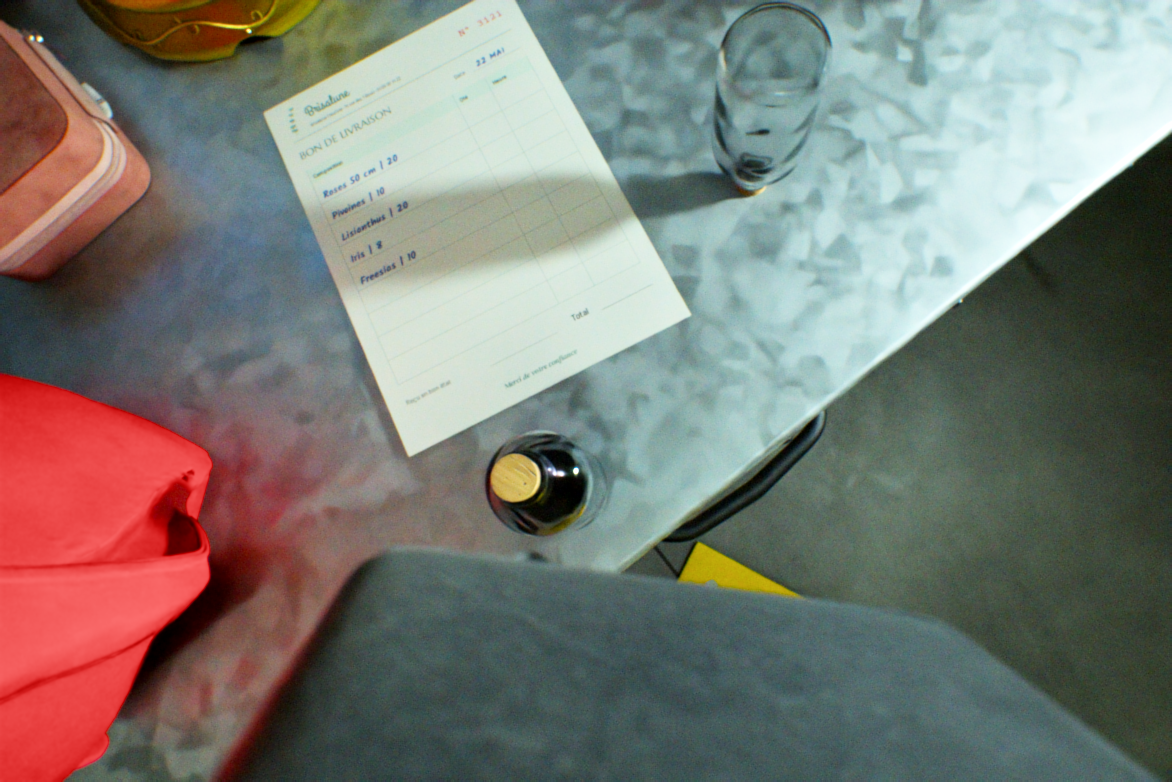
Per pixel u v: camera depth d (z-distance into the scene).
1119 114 0.319
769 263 0.328
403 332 0.345
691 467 0.316
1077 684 1.021
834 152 0.334
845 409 1.137
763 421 0.315
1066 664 1.027
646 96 0.353
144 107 0.392
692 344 0.326
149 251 0.375
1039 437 1.089
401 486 0.332
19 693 0.168
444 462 0.332
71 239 0.369
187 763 0.321
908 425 1.119
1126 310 1.107
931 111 0.331
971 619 1.055
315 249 0.362
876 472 1.112
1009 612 1.050
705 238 0.335
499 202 0.352
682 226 0.337
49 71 0.358
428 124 0.366
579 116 0.355
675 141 0.346
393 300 0.349
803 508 1.117
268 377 0.352
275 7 0.370
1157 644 1.017
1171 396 1.075
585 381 0.330
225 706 0.324
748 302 0.326
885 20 0.343
